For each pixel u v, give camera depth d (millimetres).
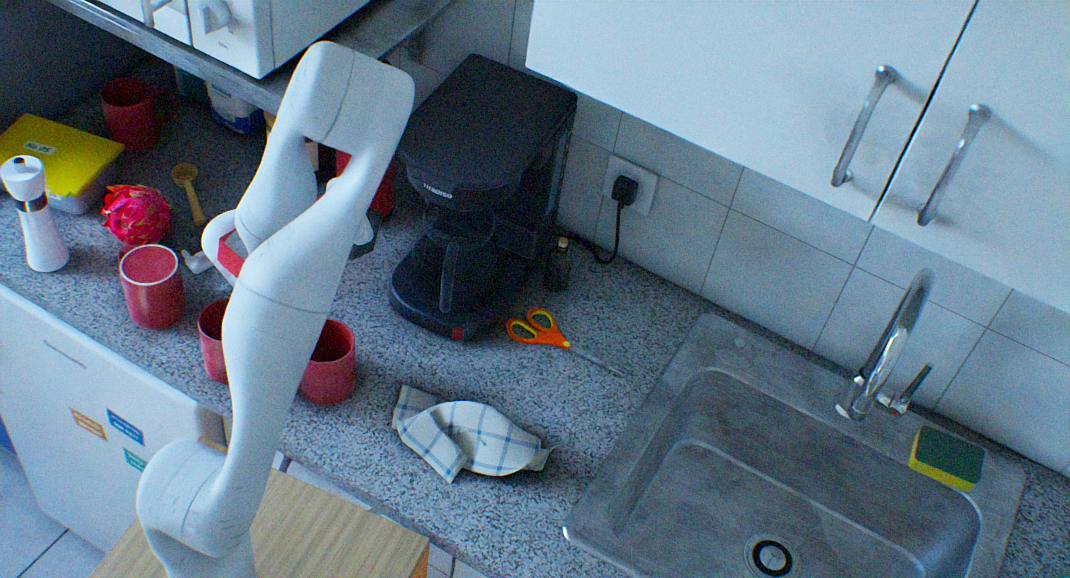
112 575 1305
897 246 1507
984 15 950
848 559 1660
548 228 1714
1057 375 1503
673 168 1627
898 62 1018
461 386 1581
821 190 1151
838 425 1616
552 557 1412
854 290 1594
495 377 1600
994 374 1558
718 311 1746
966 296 1500
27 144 1713
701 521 1674
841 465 1650
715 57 1117
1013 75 969
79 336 1625
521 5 1584
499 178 1415
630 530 1647
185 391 1539
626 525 1651
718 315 1740
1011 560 1496
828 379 1674
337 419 1515
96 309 1593
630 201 1670
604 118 1636
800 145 1130
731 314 1745
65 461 2003
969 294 1495
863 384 1331
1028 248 1068
